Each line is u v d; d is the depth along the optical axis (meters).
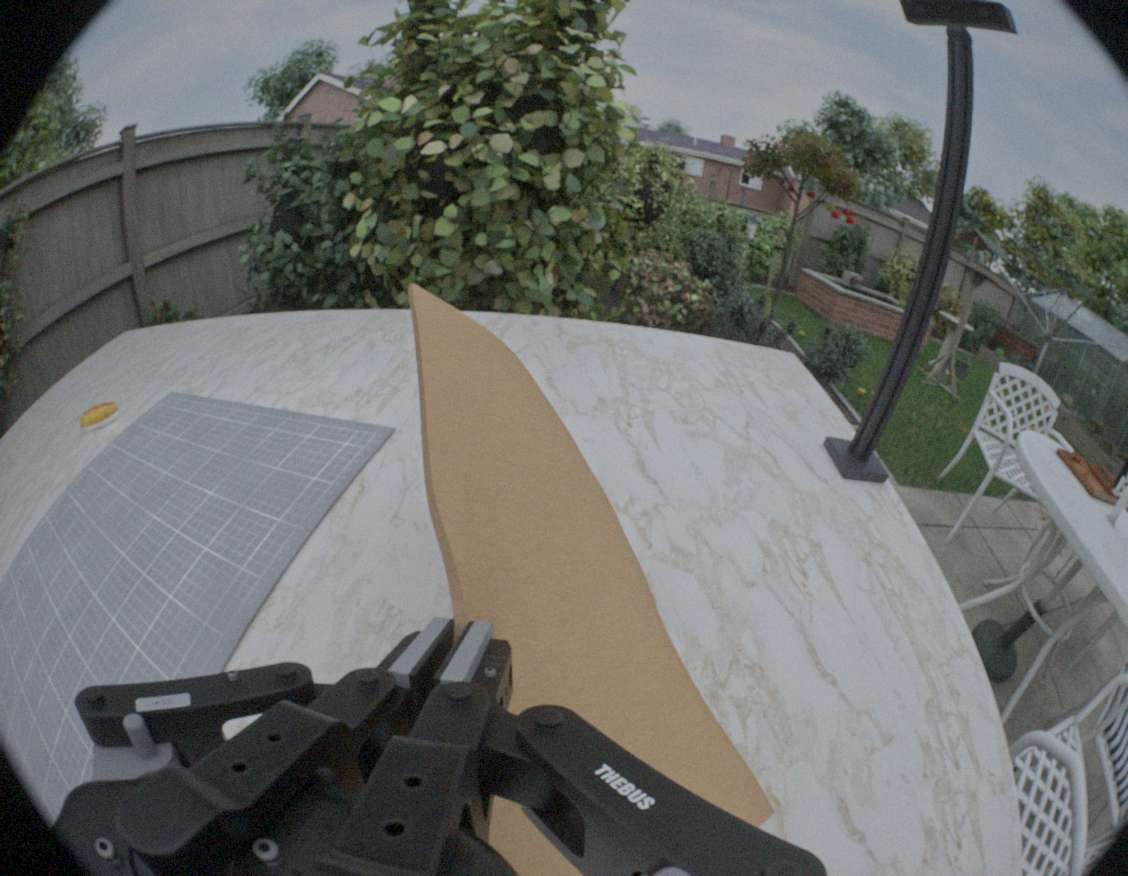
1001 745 0.114
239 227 1.825
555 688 0.132
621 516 0.288
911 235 4.765
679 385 0.466
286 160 1.045
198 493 0.244
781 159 1.945
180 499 0.233
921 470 1.738
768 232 4.849
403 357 0.476
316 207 1.120
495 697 0.075
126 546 0.177
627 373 0.479
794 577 0.249
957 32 0.086
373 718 0.057
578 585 0.162
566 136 0.950
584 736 0.057
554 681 0.134
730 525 0.287
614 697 0.140
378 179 1.019
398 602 0.212
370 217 1.001
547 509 0.172
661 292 2.068
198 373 0.427
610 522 0.197
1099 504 0.502
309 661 0.169
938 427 2.189
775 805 0.129
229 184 1.608
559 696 0.131
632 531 0.277
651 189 2.701
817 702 0.174
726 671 0.194
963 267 4.835
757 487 0.326
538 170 1.022
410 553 0.242
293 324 0.582
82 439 0.263
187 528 0.213
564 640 0.146
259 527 0.232
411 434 0.346
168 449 0.280
